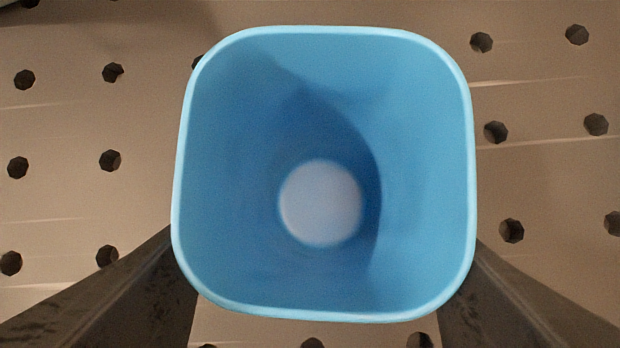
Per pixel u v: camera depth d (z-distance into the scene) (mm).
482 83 176
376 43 78
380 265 102
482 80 176
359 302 73
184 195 73
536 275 160
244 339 161
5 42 191
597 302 157
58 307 52
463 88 72
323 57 85
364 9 185
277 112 114
